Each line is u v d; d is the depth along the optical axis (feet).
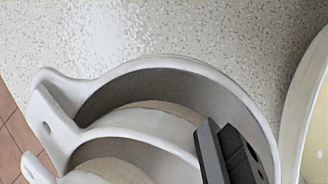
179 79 0.493
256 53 0.941
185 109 0.390
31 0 0.911
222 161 0.271
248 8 0.919
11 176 4.171
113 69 0.382
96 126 0.354
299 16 0.921
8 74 0.947
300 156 0.592
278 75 0.951
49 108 0.371
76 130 0.366
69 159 0.403
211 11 0.921
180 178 0.506
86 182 0.331
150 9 0.920
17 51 0.936
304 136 0.585
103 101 0.485
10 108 4.011
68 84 0.396
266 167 0.442
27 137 4.075
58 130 0.378
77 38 0.932
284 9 0.919
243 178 0.247
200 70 0.364
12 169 4.153
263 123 0.378
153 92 0.529
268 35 0.932
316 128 0.897
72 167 0.436
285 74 0.951
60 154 0.394
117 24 0.926
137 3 0.917
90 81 0.392
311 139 0.902
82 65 0.945
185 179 0.503
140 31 0.930
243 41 0.935
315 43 0.690
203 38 0.933
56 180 0.358
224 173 0.257
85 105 0.431
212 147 0.279
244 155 0.260
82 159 0.454
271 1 0.915
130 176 0.346
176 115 0.359
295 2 0.915
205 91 0.496
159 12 0.921
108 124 0.343
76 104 0.405
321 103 0.885
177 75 0.483
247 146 0.294
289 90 0.749
